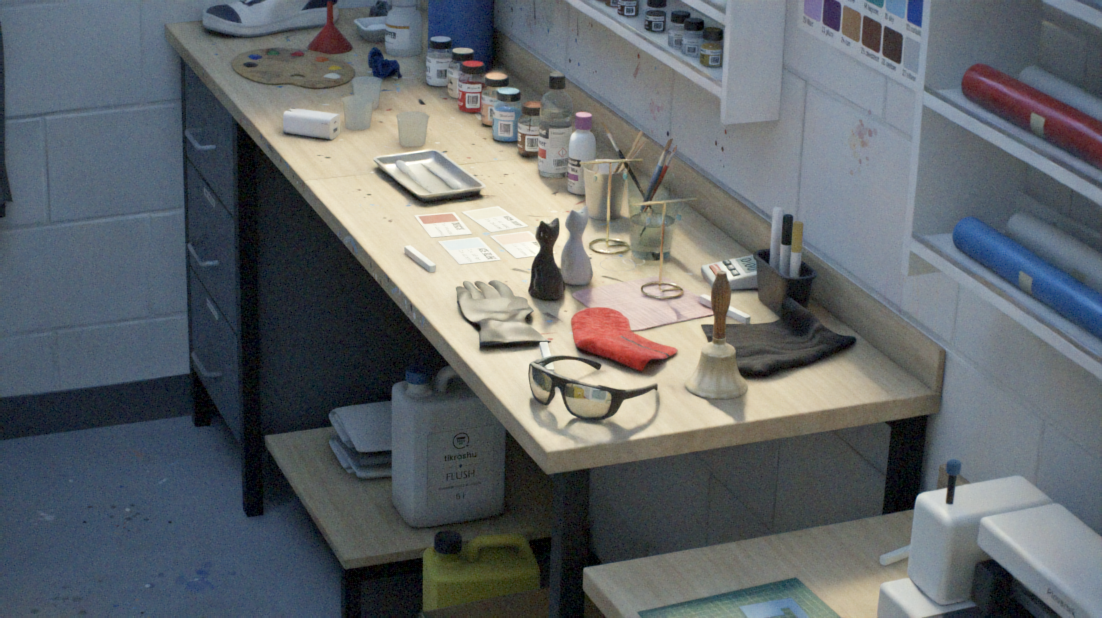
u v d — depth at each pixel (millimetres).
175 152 4617
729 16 3120
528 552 3786
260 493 4404
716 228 3417
